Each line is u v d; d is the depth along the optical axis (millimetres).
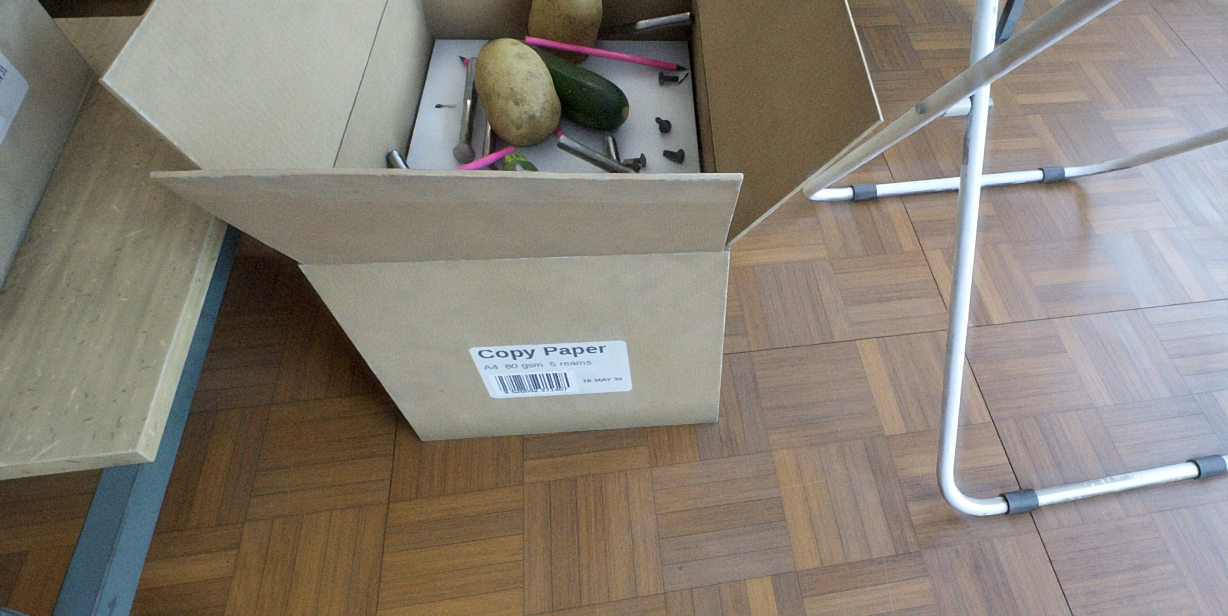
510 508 669
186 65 412
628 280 529
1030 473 732
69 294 511
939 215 937
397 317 536
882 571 663
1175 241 944
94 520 441
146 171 583
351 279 495
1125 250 927
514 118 654
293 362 739
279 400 714
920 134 1028
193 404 704
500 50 646
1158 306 877
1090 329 847
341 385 728
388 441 698
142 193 569
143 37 387
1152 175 1017
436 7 757
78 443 449
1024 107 1084
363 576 625
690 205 410
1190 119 1100
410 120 702
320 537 641
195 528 637
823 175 770
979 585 663
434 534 650
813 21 532
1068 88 1121
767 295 838
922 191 946
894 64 1121
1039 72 1140
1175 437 771
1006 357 814
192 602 602
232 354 739
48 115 579
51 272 520
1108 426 772
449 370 603
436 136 695
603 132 717
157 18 398
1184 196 996
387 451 692
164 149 598
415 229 425
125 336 495
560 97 692
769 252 877
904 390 778
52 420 456
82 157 586
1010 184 982
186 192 354
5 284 511
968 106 515
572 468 697
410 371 597
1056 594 663
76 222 548
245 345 746
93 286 516
